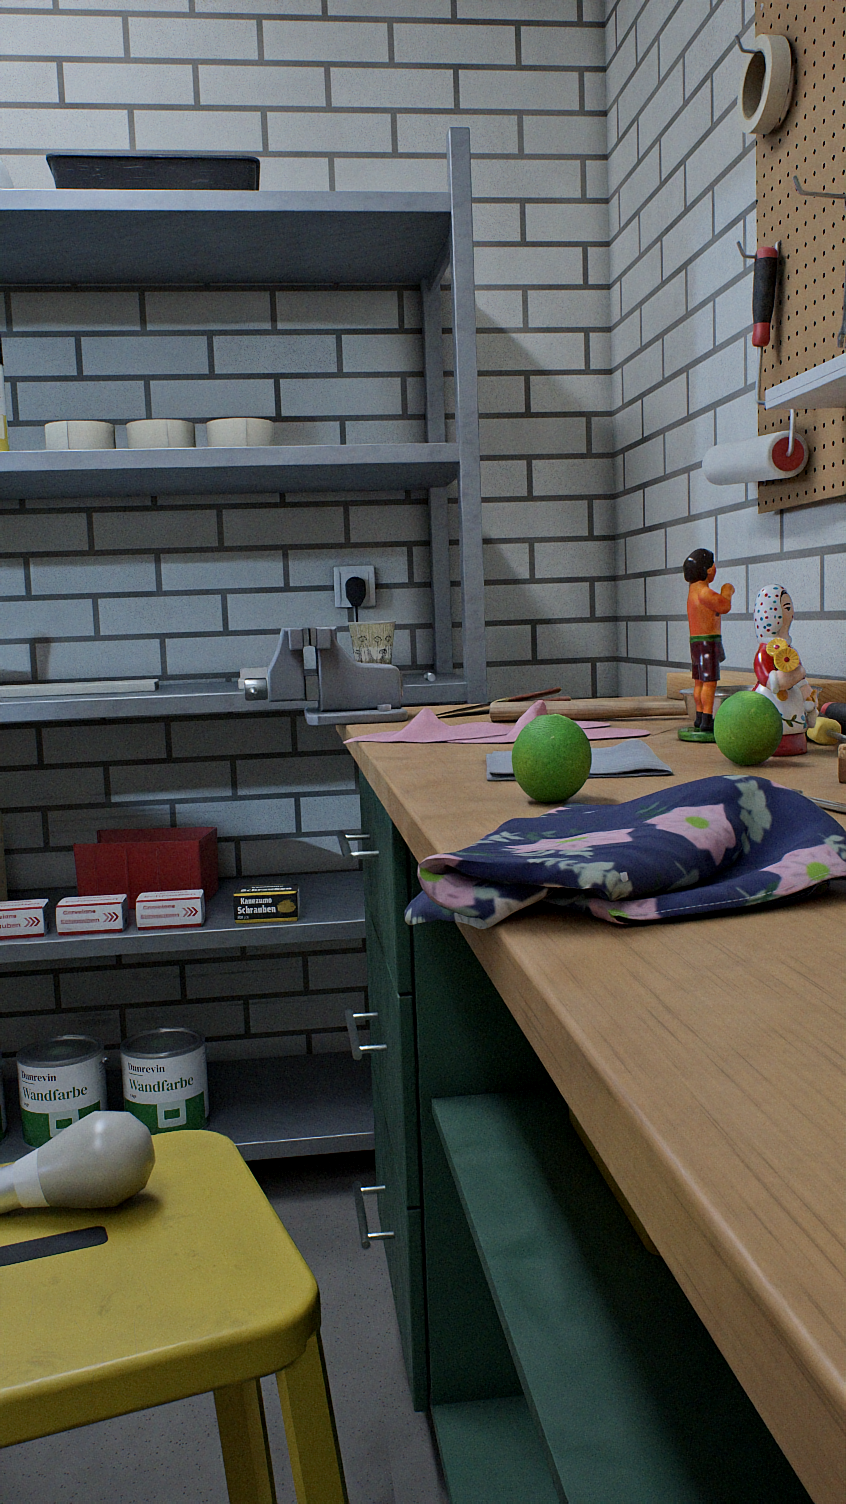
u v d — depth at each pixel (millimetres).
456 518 2445
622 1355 865
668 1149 296
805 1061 349
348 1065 2444
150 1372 605
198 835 2343
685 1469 748
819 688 1303
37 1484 1446
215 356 2354
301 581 2419
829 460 1477
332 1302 1810
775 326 1612
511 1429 1336
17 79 2257
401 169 2360
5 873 2279
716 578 1935
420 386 2409
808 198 1498
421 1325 1380
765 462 1523
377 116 2345
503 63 2364
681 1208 281
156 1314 641
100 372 2330
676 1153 293
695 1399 814
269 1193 2164
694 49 1916
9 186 2032
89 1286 671
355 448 1994
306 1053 2522
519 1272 979
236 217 1962
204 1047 2164
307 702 2027
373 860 1590
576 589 2491
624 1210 1062
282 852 2472
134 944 2034
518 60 2367
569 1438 780
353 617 2440
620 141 2319
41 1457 1493
